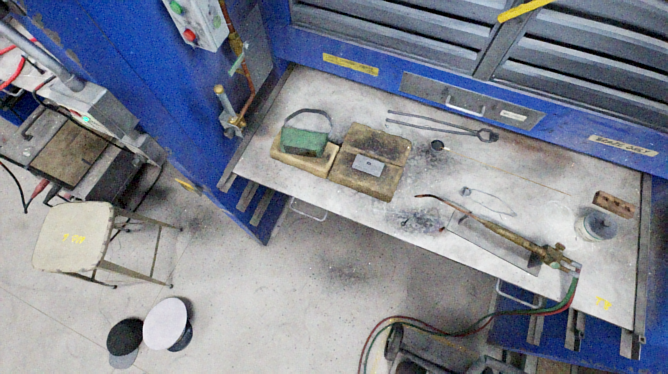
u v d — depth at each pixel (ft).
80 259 4.283
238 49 2.663
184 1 1.899
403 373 4.645
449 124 3.722
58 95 1.799
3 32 1.449
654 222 3.142
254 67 3.383
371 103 3.932
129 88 2.012
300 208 6.581
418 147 3.664
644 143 2.687
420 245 3.219
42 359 5.610
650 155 2.764
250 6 2.919
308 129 3.812
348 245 6.244
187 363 5.514
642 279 2.982
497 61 2.589
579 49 2.399
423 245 3.218
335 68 3.443
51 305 5.974
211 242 6.357
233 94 3.198
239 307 5.853
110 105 1.850
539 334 4.169
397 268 6.038
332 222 6.440
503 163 3.550
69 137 5.222
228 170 3.587
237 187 4.086
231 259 6.210
